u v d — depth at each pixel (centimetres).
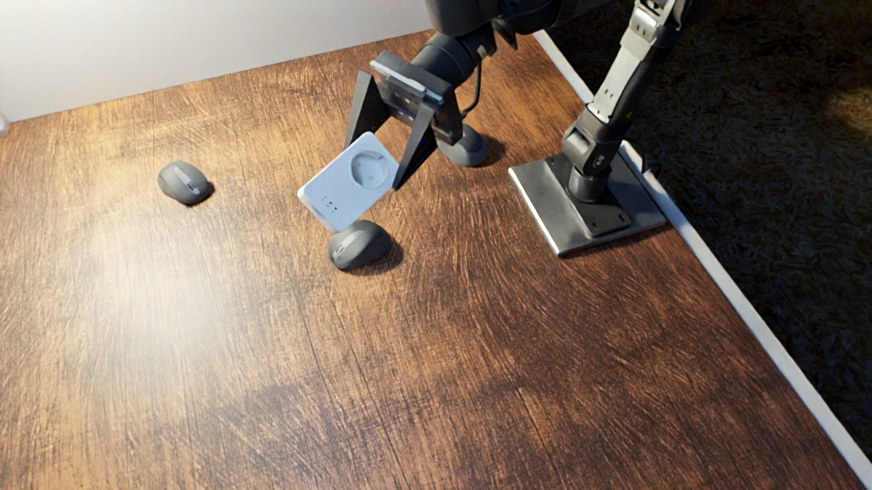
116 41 122.1
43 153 122.3
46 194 116.0
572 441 87.2
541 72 133.5
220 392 92.5
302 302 101.3
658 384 91.9
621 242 107.0
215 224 111.1
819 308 182.3
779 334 177.7
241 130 124.9
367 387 92.5
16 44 116.5
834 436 87.2
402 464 85.8
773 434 87.2
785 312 181.8
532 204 110.5
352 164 71.0
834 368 171.5
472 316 99.1
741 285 187.3
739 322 97.6
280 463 86.3
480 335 97.2
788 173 213.1
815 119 228.0
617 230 106.4
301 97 130.3
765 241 196.7
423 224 110.1
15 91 123.1
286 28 131.6
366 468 85.6
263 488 84.3
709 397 90.6
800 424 88.0
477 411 90.0
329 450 87.2
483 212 111.4
